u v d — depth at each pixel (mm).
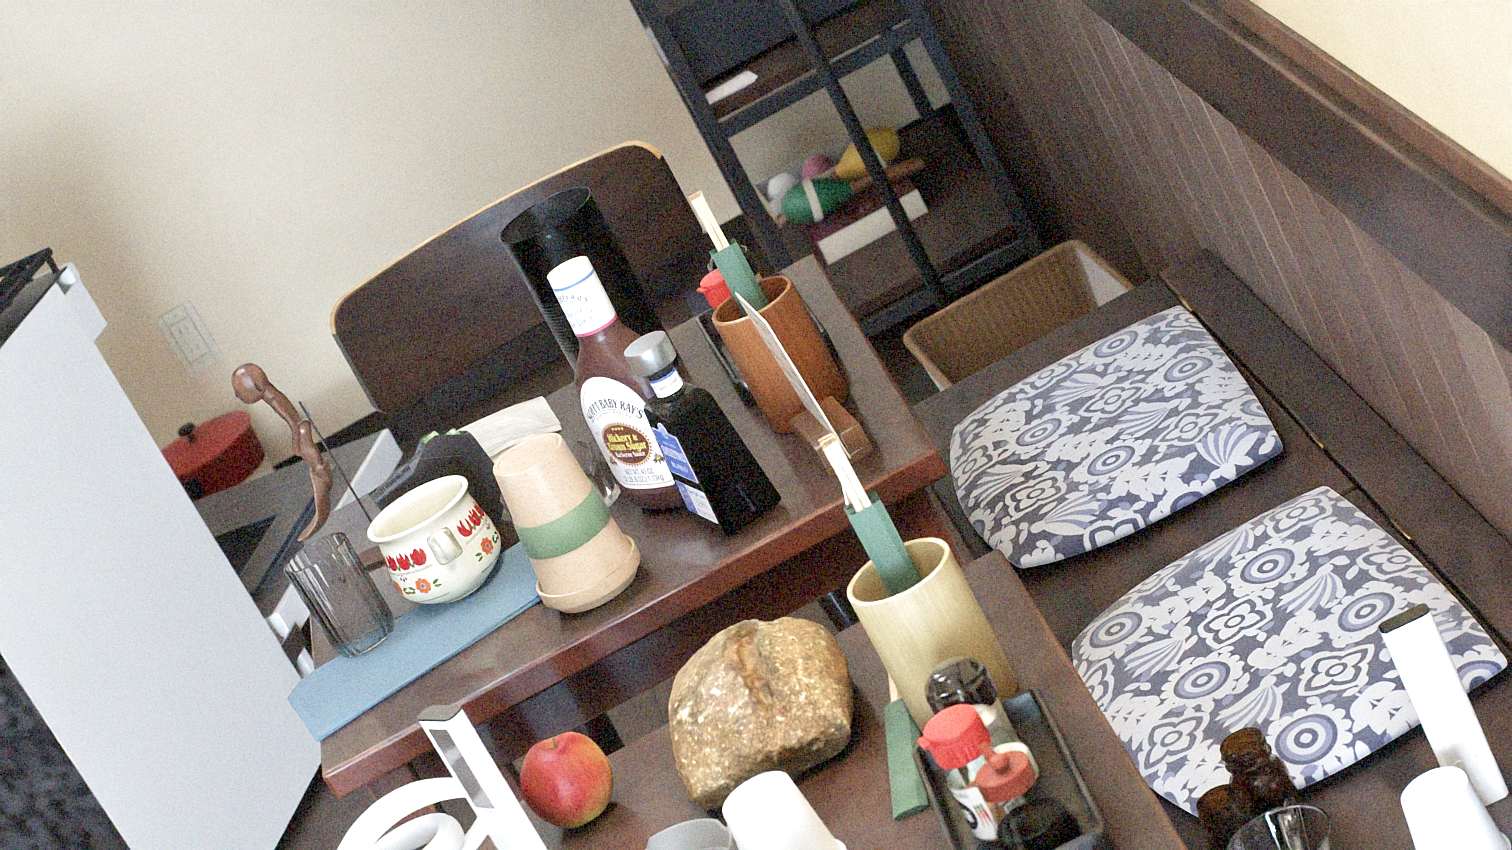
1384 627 2320
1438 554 2728
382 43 5340
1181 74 2965
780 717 2319
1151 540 3004
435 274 3611
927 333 4362
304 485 4958
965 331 4369
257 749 4400
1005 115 4844
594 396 2853
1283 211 2948
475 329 3632
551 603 2782
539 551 2759
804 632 2385
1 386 4120
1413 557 2701
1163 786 2578
